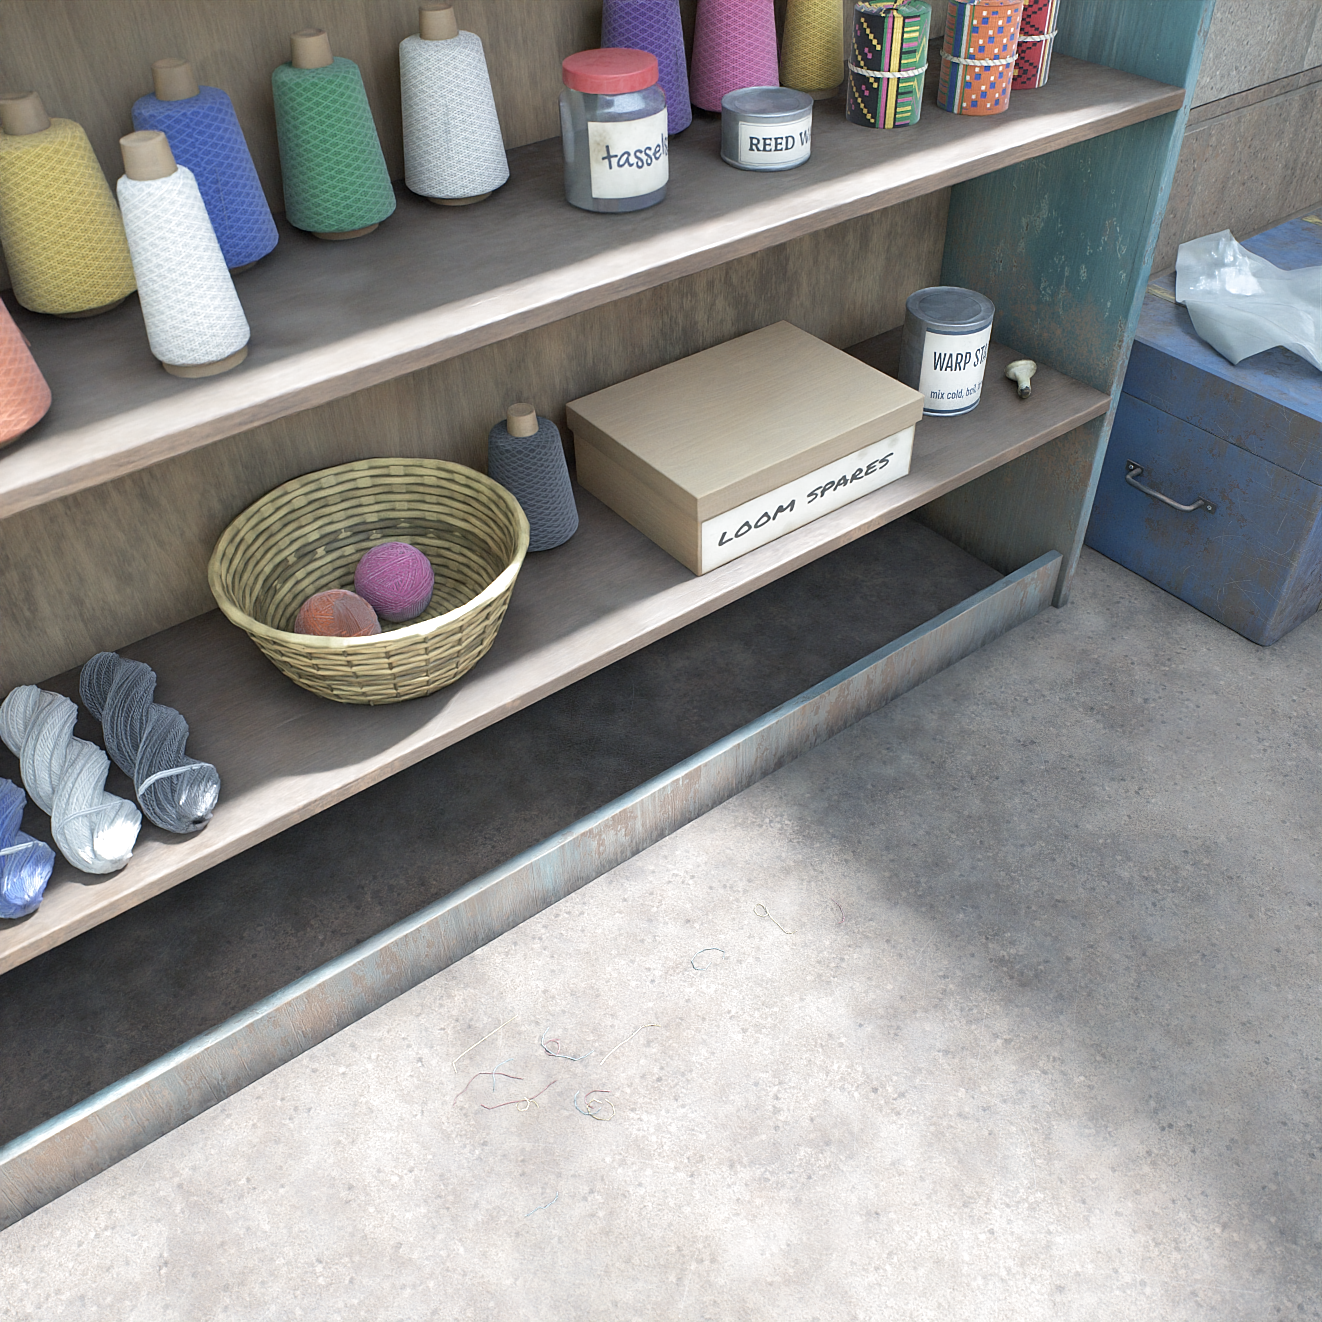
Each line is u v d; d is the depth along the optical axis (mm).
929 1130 1139
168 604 1172
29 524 1046
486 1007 1250
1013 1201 1087
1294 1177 1094
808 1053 1203
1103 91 1230
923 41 1115
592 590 1214
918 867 1372
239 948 1310
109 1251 1069
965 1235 1065
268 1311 1030
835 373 1328
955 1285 1034
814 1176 1109
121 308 903
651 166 993
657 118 974
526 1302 1032
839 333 1558
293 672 1050
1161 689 1579
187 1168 1126
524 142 1142
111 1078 1197
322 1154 1135
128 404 794
